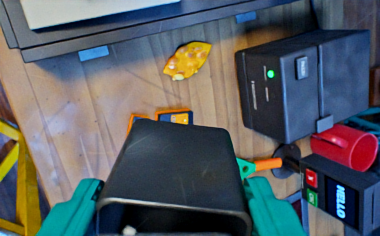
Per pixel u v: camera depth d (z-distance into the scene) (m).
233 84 0.557
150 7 0.354
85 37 0.332
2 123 1.138
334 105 0.512
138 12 0.350
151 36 0.471
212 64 0.529
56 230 0.117
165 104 0.508
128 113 0.483
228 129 0.576
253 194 0.141
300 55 0.453
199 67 0.512
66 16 0.303
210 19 0.391
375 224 0.500
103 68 0.451
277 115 0.484
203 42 0.511
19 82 0.408
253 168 0.607
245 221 0.137
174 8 0.367
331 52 0.480
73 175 0.469
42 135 0.436
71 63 0.430
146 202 0.135
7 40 0.313
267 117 0.508
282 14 0.568
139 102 0.487
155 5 0.326
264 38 0.563
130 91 0.477
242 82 0.540
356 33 0.497
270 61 0.460
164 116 0.488
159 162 0.166
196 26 0.499
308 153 0.690
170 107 0.513
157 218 0.226
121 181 0.146
